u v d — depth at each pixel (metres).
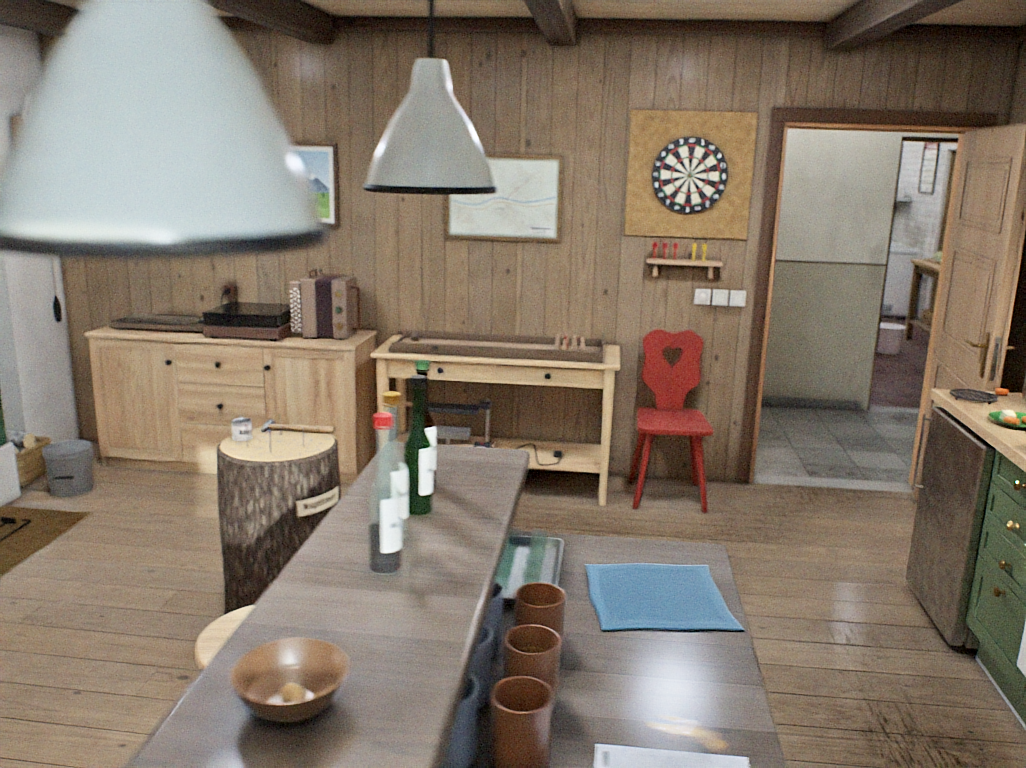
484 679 1.449
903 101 4.397
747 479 4.980
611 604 1.807
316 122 4.766
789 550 4.150
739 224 4.630
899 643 3.357
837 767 2.654
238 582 3.190
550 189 4.704
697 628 1.720
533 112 4.622
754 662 1.615
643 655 1.630
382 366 4.573
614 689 1.523
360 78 4.680
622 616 1.761
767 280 4.689
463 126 1.410
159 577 3.726
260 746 1.046
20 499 4.496
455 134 1.394
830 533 4.351
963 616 3.234
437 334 4.833
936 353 4.600
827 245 6.271
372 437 5.090
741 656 1.634
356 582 1.456
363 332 4.959
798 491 4.898
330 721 1.097
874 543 4.246
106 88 0.514
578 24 4.458
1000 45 4.280
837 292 6.345
